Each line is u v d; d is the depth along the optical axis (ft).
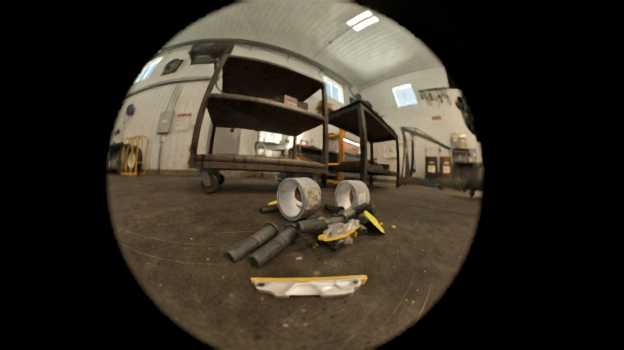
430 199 1.521
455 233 0.247
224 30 4.668
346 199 1.236
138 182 1.456
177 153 6.916
